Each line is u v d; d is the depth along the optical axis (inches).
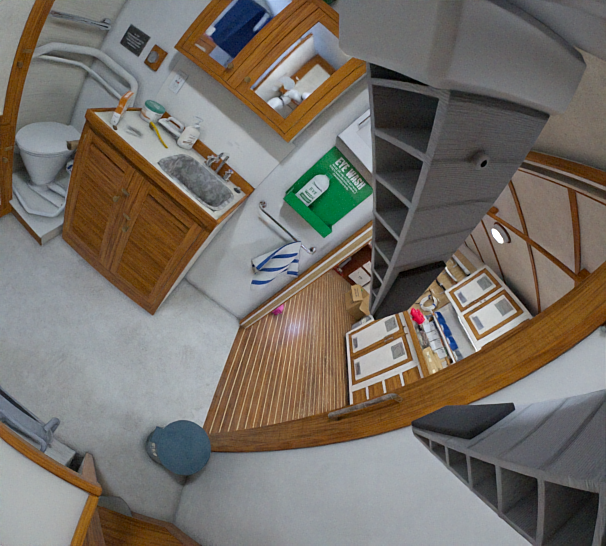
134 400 34.09
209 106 36.03
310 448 20.97
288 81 29.31
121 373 35.21
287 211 48.39
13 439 4.28
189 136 36.15
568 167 15.18
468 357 16.52
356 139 34.48
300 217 48.97
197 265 58.86
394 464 14.09
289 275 57.75
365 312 127.29
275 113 32.38
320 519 13.65
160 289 42.63
